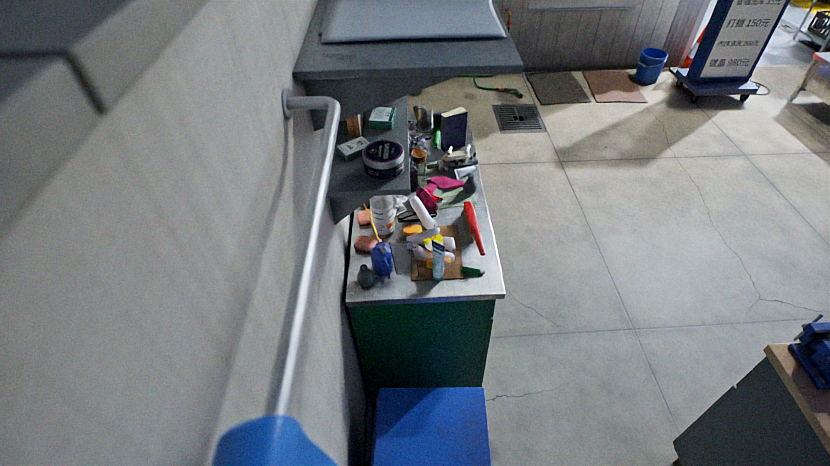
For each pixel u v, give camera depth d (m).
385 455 1.379
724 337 2.323
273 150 0.789
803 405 1.199
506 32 1.083
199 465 0.479
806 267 2.661
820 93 3.825
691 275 2.621
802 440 1.217
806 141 3.619
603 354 2.257
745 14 3.594
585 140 3.628
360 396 1.765
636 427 1.997
